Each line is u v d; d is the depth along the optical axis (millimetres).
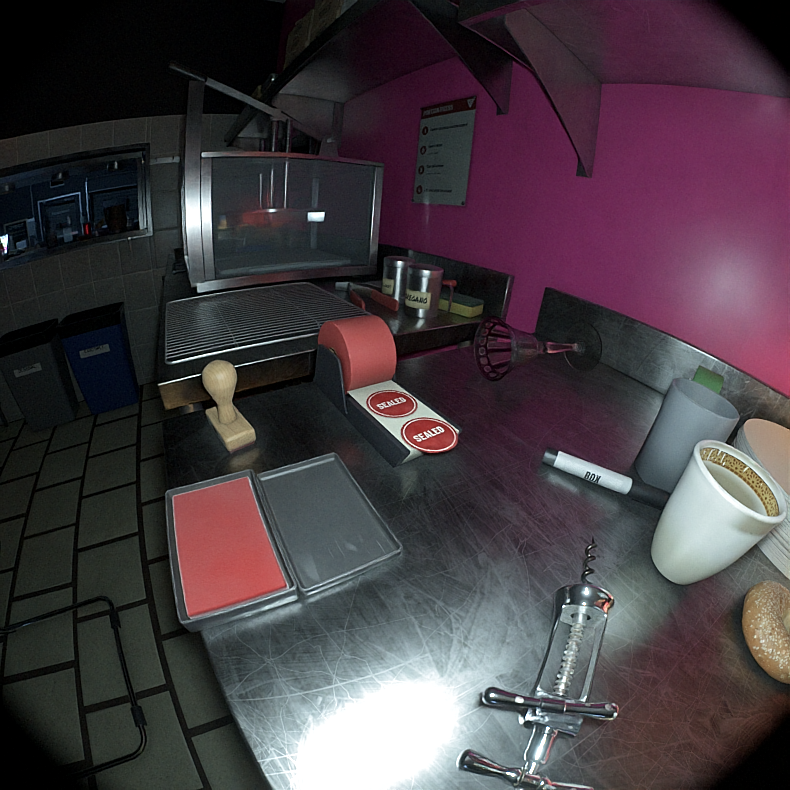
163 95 1186
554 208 561
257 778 435
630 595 172
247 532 191
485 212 699
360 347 317
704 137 286
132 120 1160
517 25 245
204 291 708
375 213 879
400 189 909
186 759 424
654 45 213
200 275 684
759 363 324
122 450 1398
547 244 600
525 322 699
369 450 297
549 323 626
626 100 357
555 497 259
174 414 1733
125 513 1084
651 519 233
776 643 92
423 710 119
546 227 590
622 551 206
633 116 363
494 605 175
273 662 133
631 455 314
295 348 479
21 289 1161
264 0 1114
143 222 1535
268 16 1203
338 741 101
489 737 105
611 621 157
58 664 489
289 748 94
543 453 311
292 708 113
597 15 203
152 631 718
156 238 1632
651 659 128
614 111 385
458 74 602
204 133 1473
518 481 275
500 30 285
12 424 1338
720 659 113
